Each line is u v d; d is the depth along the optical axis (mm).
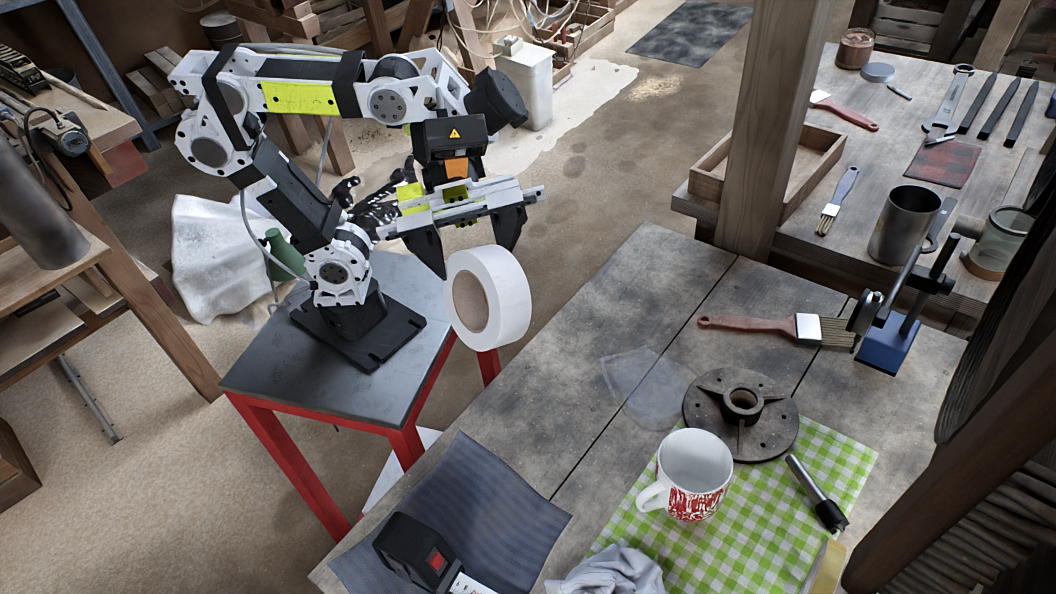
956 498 249
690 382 898
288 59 747
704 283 1031
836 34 3397
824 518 729
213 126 742
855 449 804
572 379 920
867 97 1391
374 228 2520
